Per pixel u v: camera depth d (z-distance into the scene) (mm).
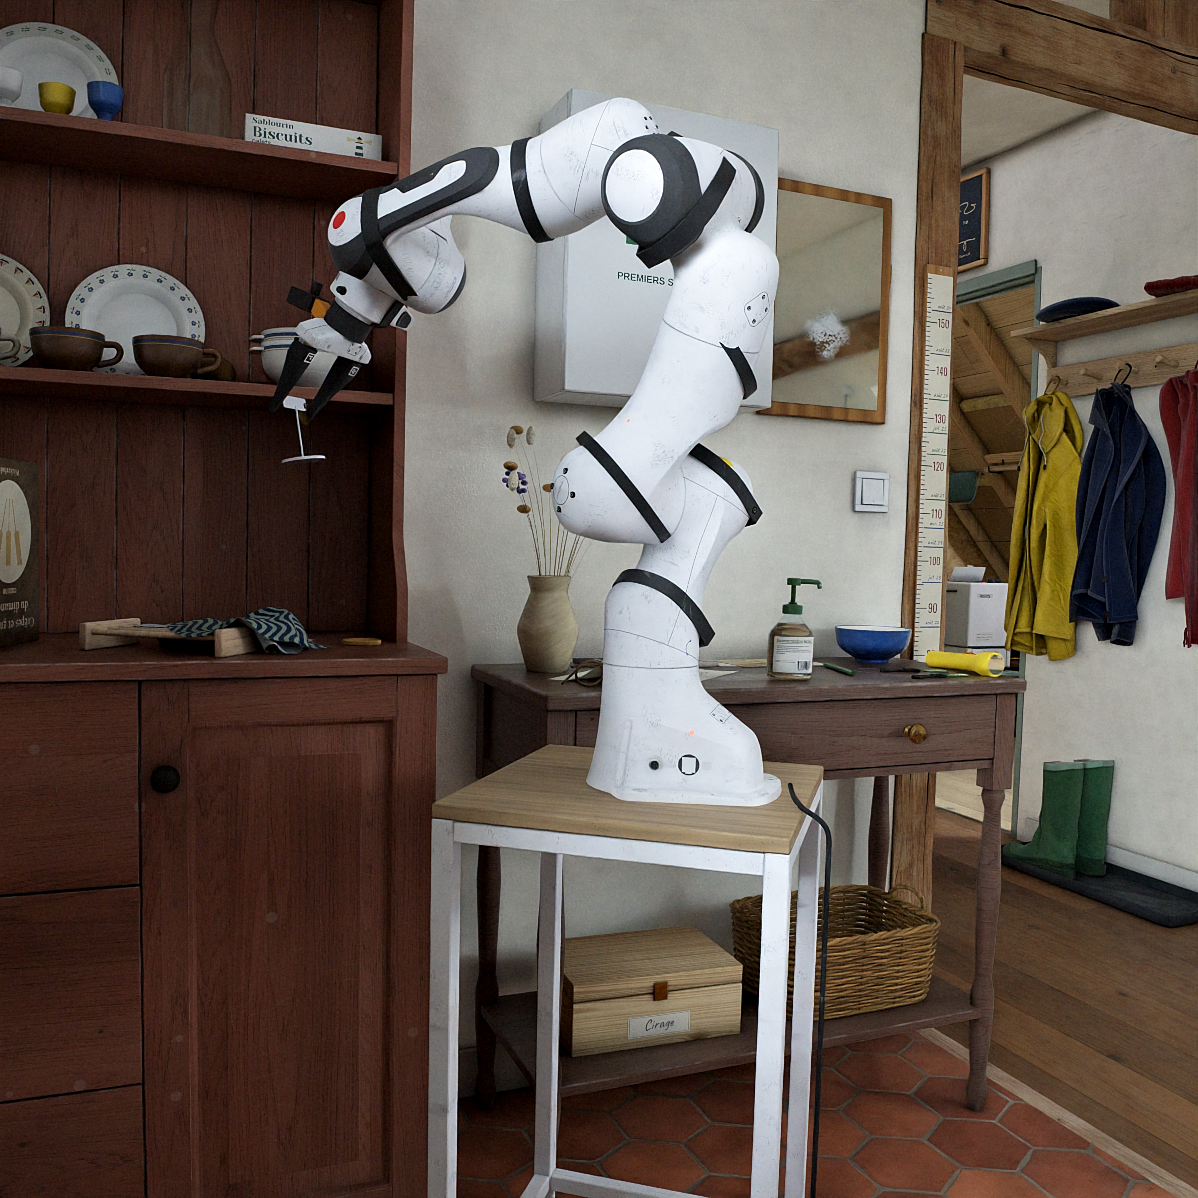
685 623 1199
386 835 1435
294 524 1756
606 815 1095
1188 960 2689
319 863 1396
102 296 1613
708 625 1227
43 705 1259
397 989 1445
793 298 2099
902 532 2257
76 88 1577
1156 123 2591
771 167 1907
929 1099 1978
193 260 1672
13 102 1448
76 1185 1302
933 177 2231
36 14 1565
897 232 2209
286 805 1376
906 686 1777
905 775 2291
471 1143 1798
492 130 1870
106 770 1289
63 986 1284
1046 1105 1954
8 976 1260
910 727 1782
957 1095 1994
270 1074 1387
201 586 1706
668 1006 1755
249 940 1367
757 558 2126
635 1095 1975
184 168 1593
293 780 1377
